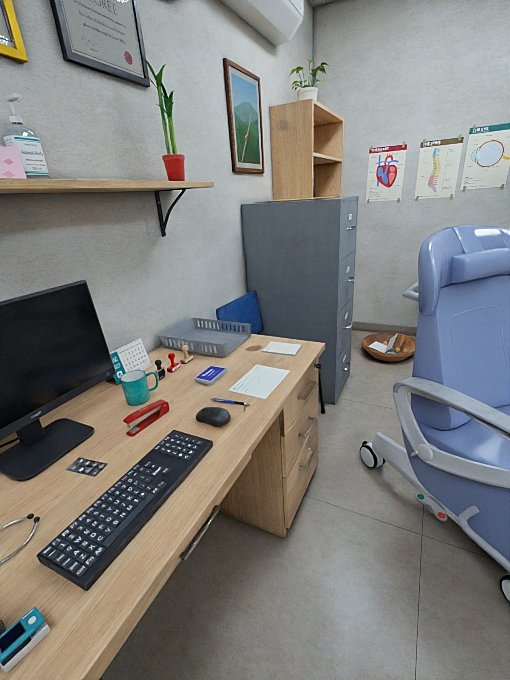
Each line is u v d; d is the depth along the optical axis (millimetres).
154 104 1407
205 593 1285
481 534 1238
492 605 1198
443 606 1202
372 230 3155
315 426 1634
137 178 1371
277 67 2323
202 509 744
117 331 1371
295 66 2577
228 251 2042
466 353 1399
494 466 1109
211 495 777
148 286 1493
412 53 2582
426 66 2575
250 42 1992
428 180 2827
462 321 1390
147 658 1119
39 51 1006
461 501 1287
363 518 1532
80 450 950
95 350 1068
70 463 905
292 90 2580
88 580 600
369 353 2982
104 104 1207
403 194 2942
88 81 1146
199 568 1372
